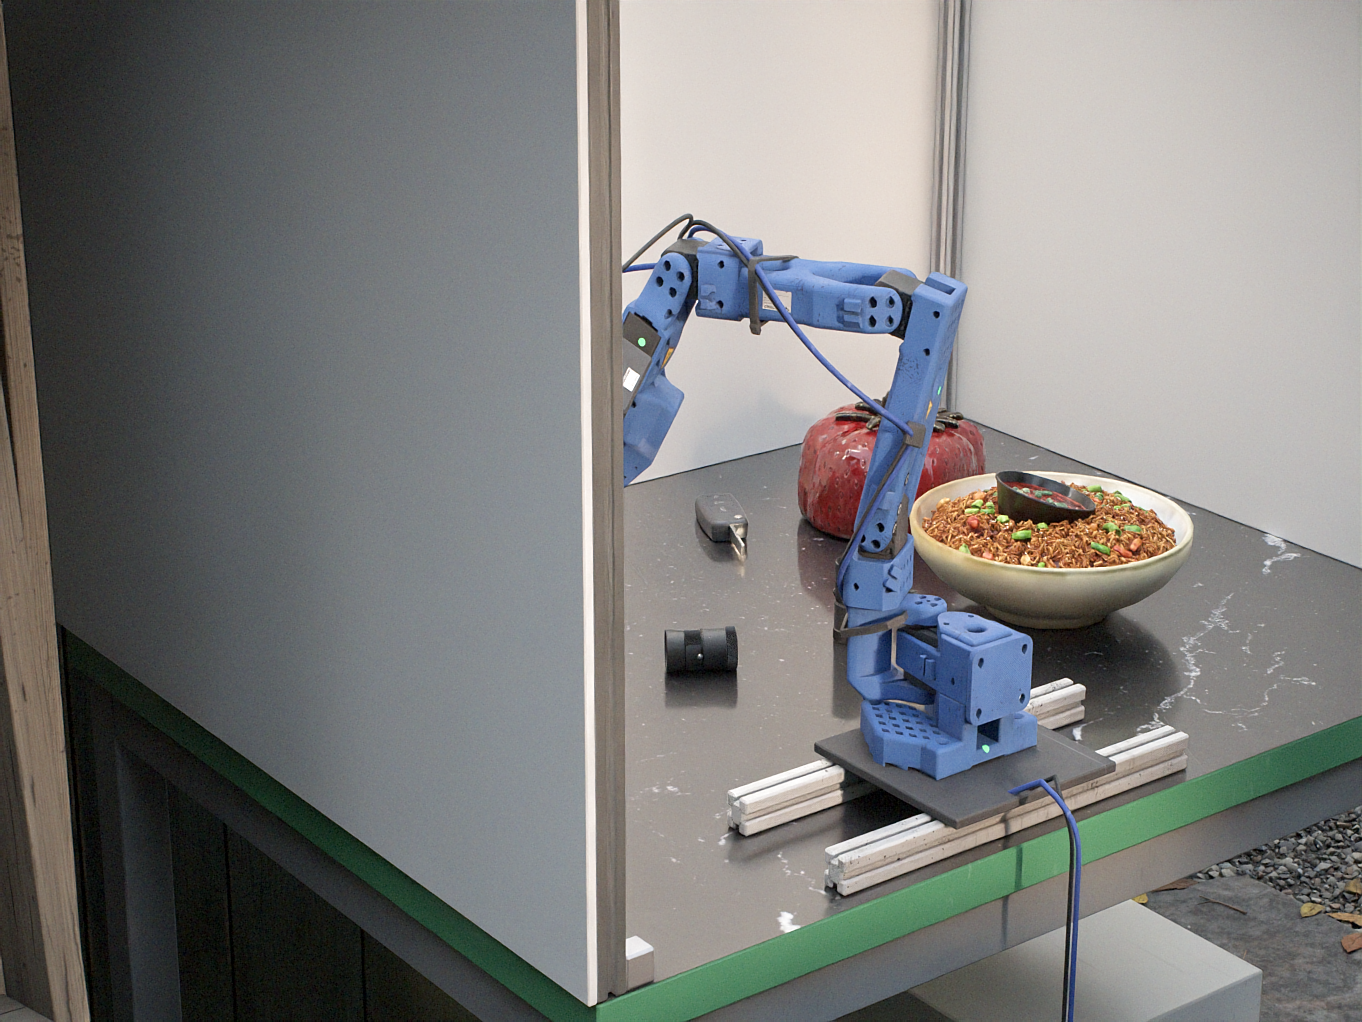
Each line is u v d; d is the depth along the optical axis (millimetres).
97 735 1959
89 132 1734
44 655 1565
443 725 1523
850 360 2351
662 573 2050
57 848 1423
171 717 1828
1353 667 1908
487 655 1470
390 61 1429
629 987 1473
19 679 1398
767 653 1912
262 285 1591
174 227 1666
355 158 1477
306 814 1696
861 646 1698
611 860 1445
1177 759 1741
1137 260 2209
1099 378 2270
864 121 2290
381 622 1557
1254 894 3509
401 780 1575
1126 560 1919
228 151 1592
